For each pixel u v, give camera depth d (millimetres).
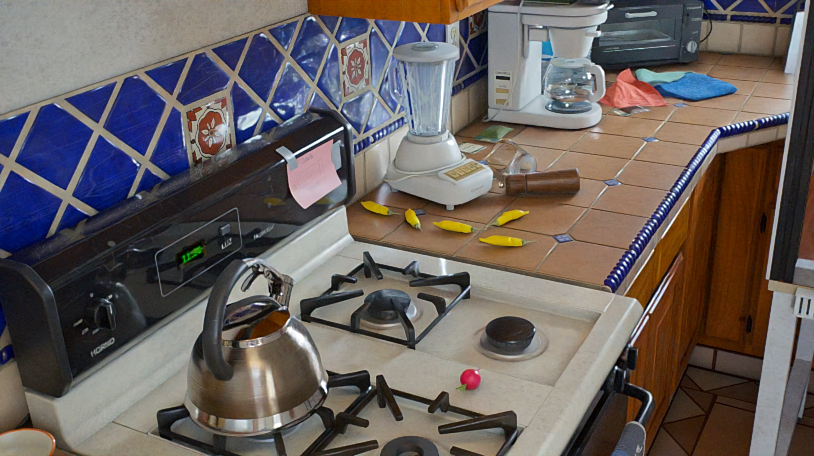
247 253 1542
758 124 2477
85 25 1298
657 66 3042
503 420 1256
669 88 2726
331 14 1748
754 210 2697
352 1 1715
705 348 2984
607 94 2674
